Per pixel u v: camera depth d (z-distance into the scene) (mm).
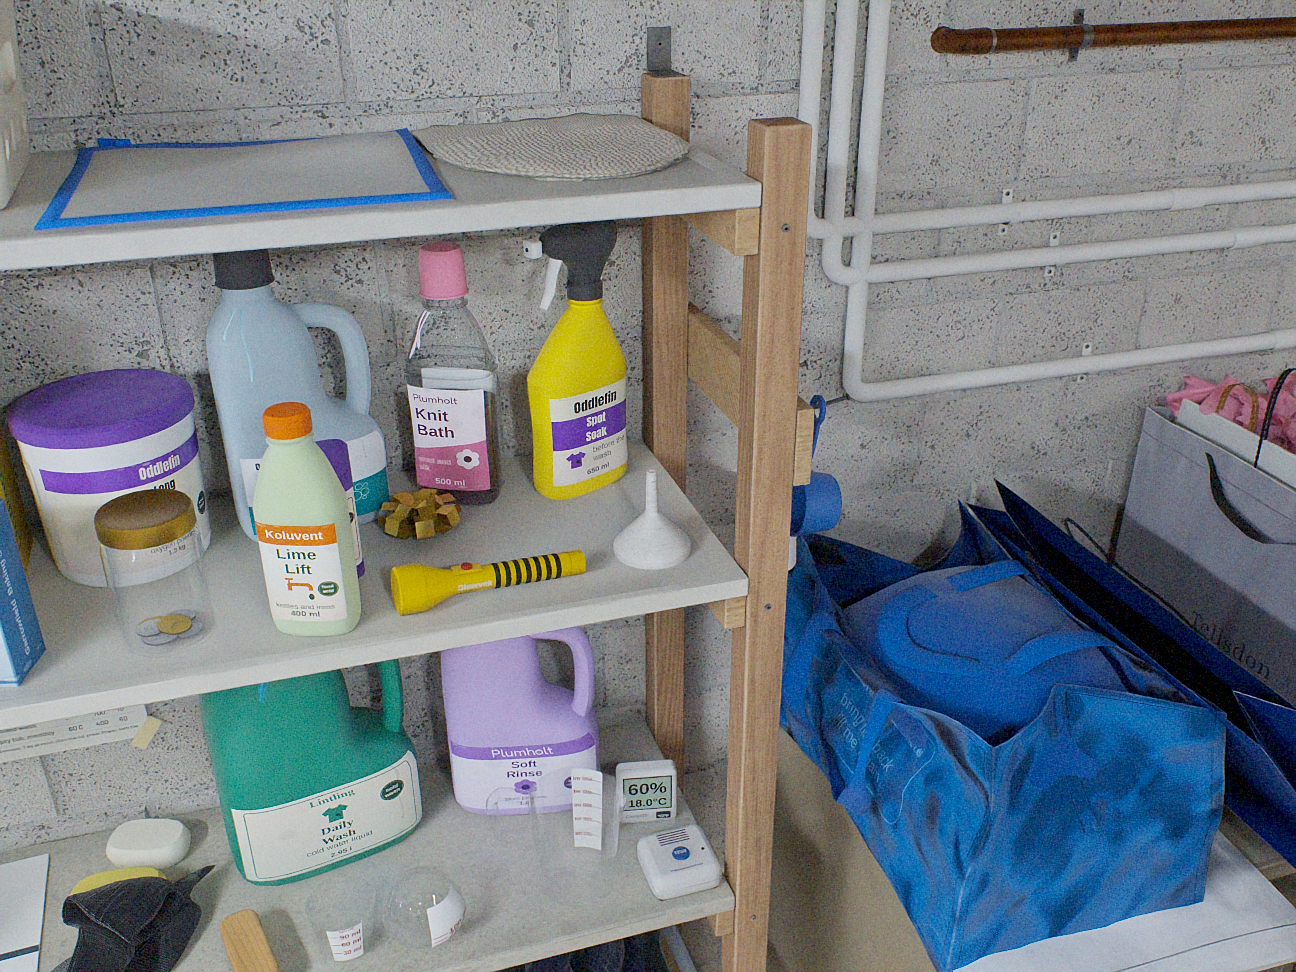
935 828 1106
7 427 1087
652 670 1398
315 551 910
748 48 1150
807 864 1458
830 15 1159
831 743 1279
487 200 831
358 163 925
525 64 1091
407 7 1039
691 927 1660
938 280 1330
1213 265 1447
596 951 1391
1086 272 1387
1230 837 1255
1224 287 1460
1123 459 1533
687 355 1224
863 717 1254
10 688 890
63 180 895
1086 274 1388
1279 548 1280
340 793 1196
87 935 1082
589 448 1151
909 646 1187
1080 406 1471
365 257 1122
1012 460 1473
